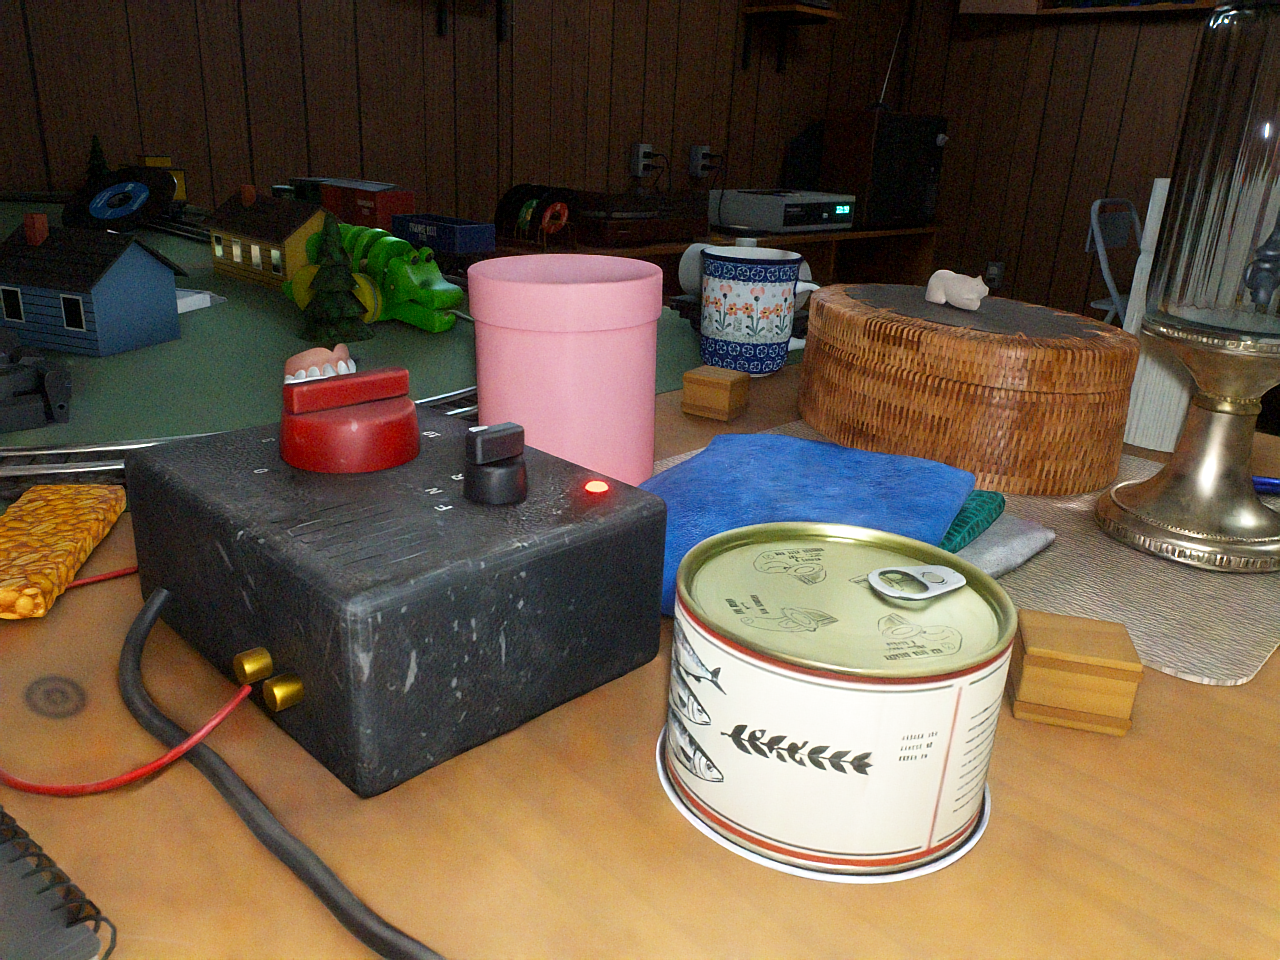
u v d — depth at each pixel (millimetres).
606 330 502
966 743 275
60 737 322
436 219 1261
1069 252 4006
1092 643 353
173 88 2261
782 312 806
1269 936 265
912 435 602
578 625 336
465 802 301
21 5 2017
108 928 249
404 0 2601
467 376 789
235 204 1190
